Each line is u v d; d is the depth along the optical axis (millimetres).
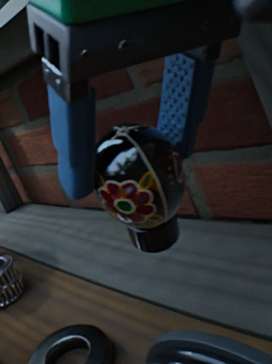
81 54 110
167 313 231
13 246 471
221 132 285
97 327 237
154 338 215
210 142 298
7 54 439
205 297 226
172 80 155
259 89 193
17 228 527
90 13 103
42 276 363
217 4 117
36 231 484
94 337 228
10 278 341
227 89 265
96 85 386
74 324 251
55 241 428
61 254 390
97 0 101
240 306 202
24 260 417
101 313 266
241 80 253
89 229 416
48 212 531
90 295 295
